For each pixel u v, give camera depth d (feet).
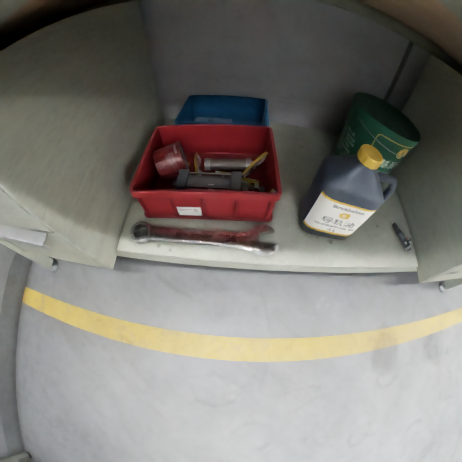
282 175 2.050
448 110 0.965
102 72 0.988
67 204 0.997
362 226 1.801
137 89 1.548
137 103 1.628
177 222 1.782
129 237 1.708
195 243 1.666
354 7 0.837
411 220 1.772
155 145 1.804
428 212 1.491
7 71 0.303
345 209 1.316
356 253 1.672
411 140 1.243
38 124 0.631
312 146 2.297
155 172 1.895
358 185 1.144
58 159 0.853
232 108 2.296
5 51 0.228
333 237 1.695
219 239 1.670
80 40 0.640
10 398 1.034
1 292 1.533
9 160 0.510
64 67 0.640
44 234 0.934
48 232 0.937
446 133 1.084
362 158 1.048
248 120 2.434
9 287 1.699
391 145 1.384
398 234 1.725
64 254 1.361
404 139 1.252
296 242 1.715
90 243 1.273
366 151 1.024
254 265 1.679
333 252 1.676
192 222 1.784
